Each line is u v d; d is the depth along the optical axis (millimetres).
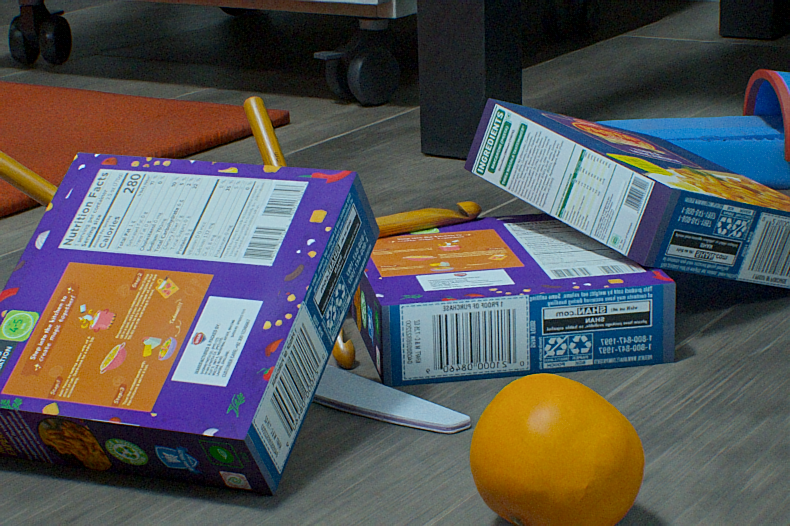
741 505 654
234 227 717
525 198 863
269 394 663
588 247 846
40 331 706
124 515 662
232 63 1549
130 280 712
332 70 1361
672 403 752
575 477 597
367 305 814
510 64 1181
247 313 686
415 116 1318
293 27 1724
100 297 710
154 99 1354
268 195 724
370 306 804
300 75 1486
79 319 705
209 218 723
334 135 1264
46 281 723
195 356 678
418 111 1334
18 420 689
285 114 1298
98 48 1644
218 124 1262
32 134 1269
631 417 739
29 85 1424
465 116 1170
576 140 844
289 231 708
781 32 1589
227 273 702
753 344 820
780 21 1583
